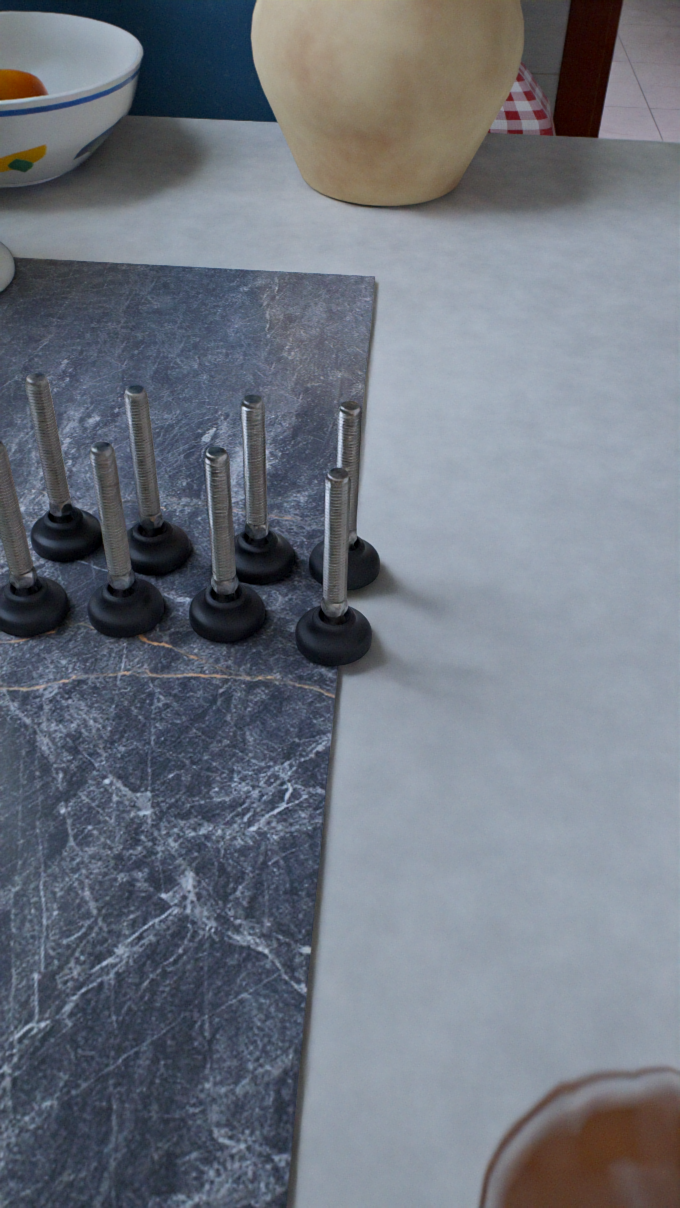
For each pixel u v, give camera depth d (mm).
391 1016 341
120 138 891
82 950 352
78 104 743
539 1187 305
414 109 718
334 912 368
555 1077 328
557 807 402
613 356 648
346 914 368
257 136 901
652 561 508
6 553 442
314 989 347
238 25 1129
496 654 461
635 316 685
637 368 638
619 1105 322
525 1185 305
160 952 352
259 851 382
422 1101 322
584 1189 305
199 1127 312
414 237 764
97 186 817
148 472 464
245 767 409
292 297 687
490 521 528
